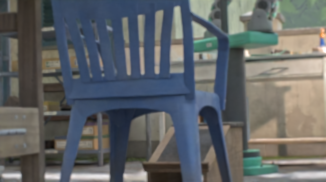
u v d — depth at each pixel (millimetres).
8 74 5210
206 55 4733
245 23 5480
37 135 1256
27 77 1279
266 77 4260
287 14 19346
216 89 2355
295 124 5311
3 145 1112
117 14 1975
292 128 5320
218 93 2352
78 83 2100
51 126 6162
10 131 1064
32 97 1275
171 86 1980
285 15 19353
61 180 2077
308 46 5284
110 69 2025
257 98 5430
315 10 19852
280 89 5363
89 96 2074
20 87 1283
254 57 4261
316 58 4138
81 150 4957
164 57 1970
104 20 1998
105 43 2016
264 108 5407
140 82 2000
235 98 3919
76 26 2056
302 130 5289
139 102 2027
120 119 2513
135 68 1994
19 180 3887
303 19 19161
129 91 2011
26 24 1283
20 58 1285
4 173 4466
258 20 3785
